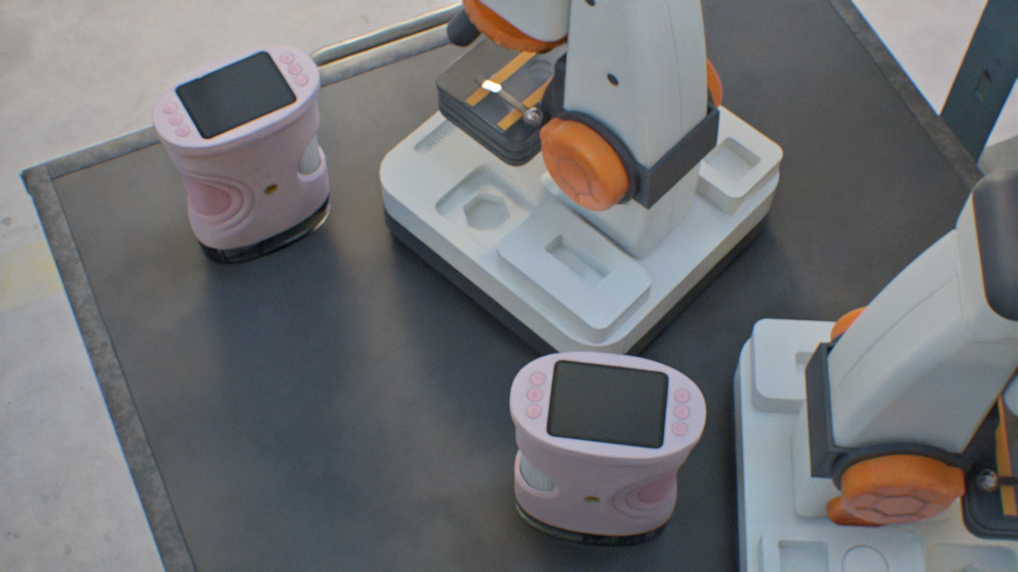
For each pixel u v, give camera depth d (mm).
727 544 654
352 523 657
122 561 1402
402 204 697
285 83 655
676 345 705
